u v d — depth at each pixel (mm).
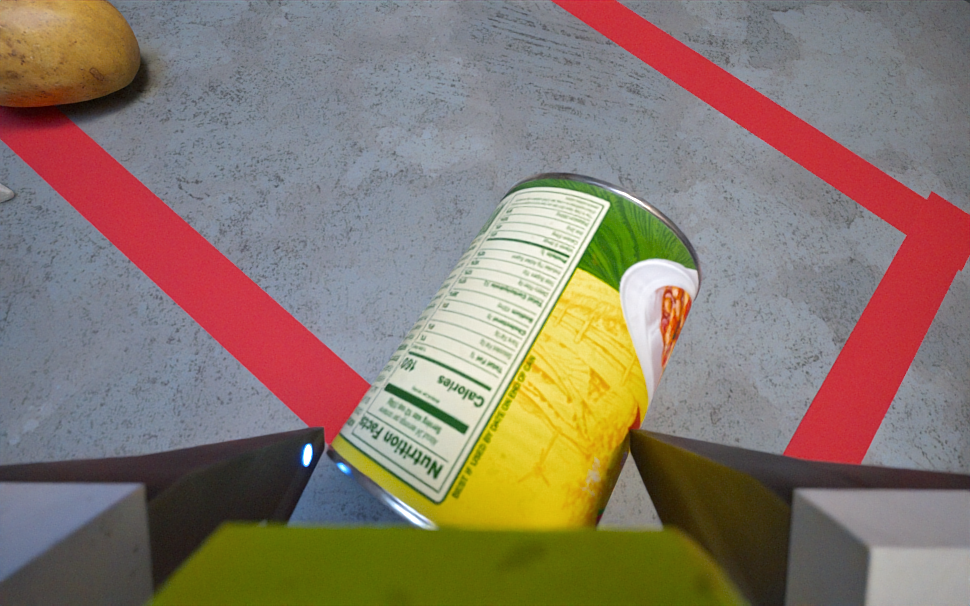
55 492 53
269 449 87
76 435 225
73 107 287
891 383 258
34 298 246
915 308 274
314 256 263
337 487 224
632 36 334
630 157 299
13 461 219
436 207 278
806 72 333
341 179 281
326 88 303
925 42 350
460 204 280
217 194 273
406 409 106
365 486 97
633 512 228
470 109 304
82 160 274
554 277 115
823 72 334
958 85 337
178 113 290
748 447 242
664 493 94
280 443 92
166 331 244
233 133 287
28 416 226
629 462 236
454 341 112
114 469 65
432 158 290
